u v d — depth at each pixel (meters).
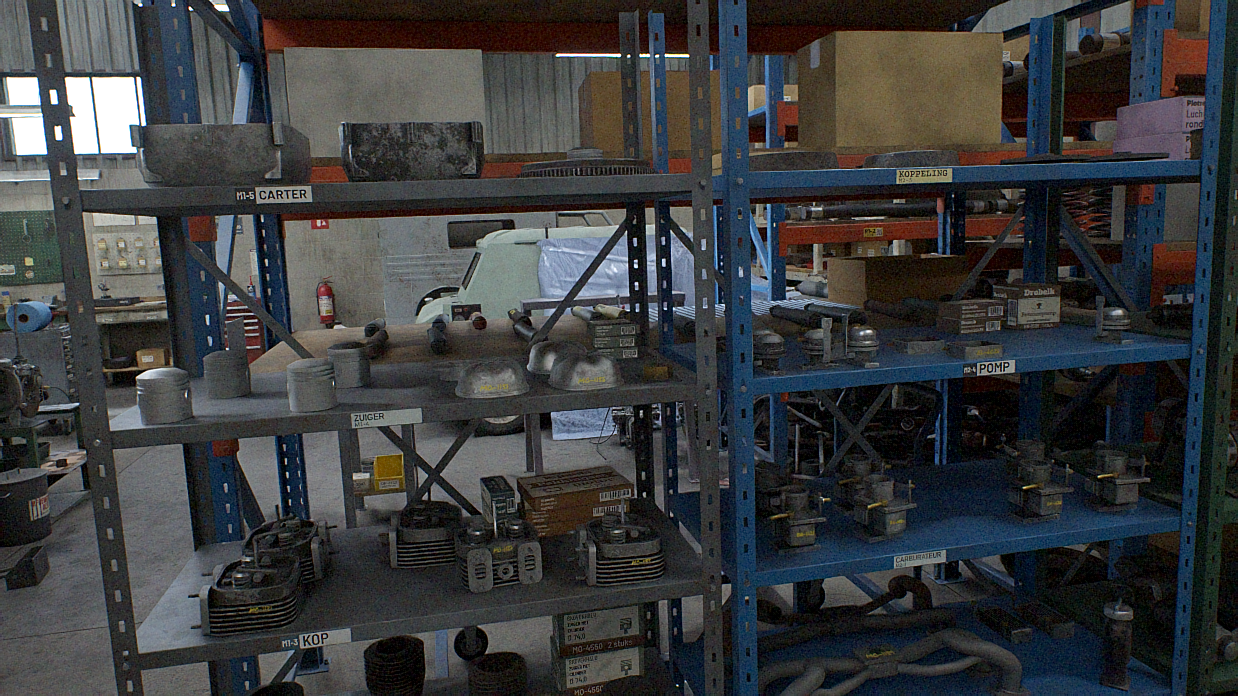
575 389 1.446
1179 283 2.489
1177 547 2.697
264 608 1.381
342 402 1.422
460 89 2.027
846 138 2.247
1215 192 1.639
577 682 1.833
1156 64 2.374
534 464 4.895
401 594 1.504
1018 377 3.133
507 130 10.301
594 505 1.773
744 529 1.517
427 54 1.998
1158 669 1.896
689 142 2.155
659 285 1.917
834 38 2.211
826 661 1.784
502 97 10.243
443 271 8.801
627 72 1.861
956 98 2.301
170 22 1.836
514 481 5.213
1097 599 2.204
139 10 1.643
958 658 1.939
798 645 2.027
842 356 1.646
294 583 1.420
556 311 1.901
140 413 1.317
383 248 8.649
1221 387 1.703
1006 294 1.998
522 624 3.315
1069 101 3.395
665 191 1.411
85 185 9.378
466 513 4.654
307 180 1.475
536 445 4.898
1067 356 1.620
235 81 9.593
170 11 1.833
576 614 1.812
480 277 6.250
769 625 3.226
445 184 1.333
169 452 6.287
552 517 1.758
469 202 1.531
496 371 1.430
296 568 1.451
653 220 10.811
